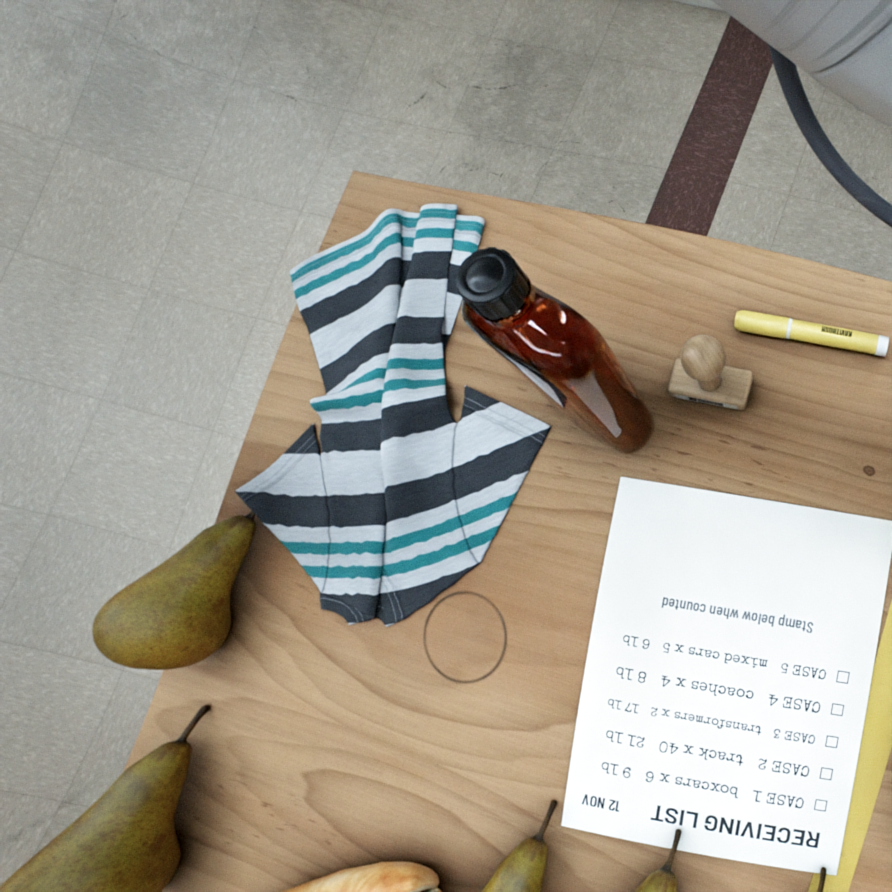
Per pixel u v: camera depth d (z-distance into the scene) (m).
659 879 0.414
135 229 1.338
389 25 1.401
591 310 0.487
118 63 1.380
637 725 0.453
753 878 0.444
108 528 1.262
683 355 0.410
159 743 0.447
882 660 0.461
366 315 0.479
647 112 1.377
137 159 1.356
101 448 1.281
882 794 0.451
